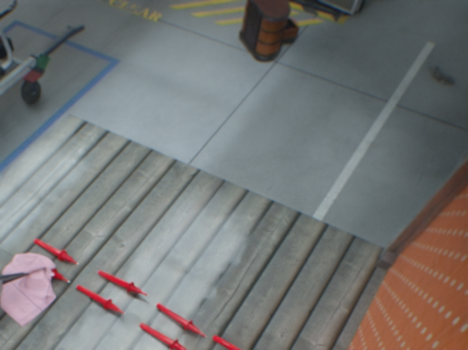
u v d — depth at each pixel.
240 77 2.716
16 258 1.237
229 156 2.440
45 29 2.939
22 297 1.179
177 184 1.357
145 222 1.297
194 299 1.186
